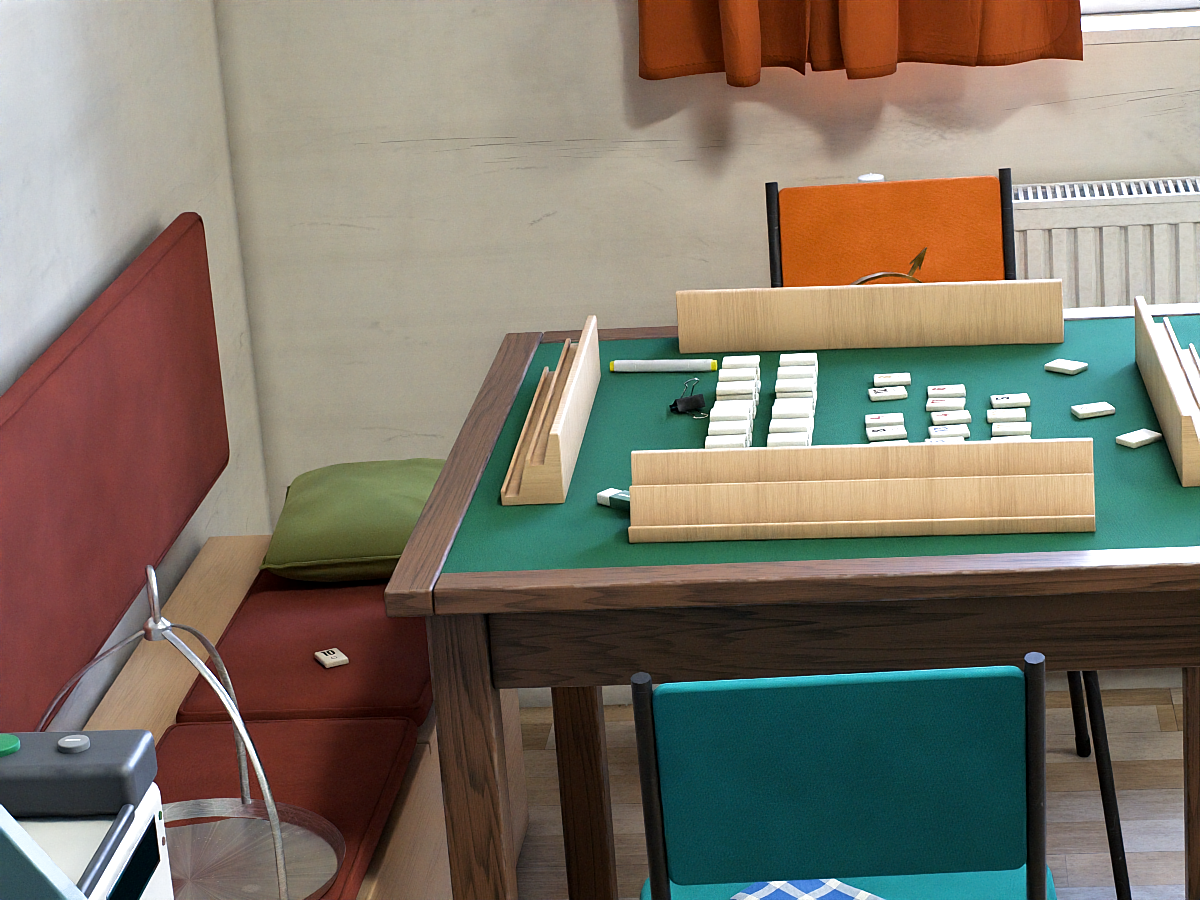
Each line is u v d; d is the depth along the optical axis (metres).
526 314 4.256
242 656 3.419
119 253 3.639
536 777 4.182
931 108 4.111
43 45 3.362
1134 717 4.228
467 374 4.292
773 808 2.372
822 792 2.362
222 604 3.711
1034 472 2.796
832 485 2.806
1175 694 4.295
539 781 4.169
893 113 4.118
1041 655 2.300
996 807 2.365
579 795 3.636
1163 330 3.226
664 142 4.161
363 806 3.008
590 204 4.198
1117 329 3.390
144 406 3.477
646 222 4.199
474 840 2.842
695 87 4.134
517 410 3.260
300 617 3.539
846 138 4.135
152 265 3.573
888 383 3.242
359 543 3.586
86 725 3.368
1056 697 4.317
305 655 3.407
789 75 4.116
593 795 3.634
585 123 4.164
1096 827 3.899
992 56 3.942
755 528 2.801
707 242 4.199
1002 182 3.881
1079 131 4.100
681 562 2.764
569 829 3.651
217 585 3.778
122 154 3.669
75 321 3.327
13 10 3.257
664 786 2.363
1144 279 4.025
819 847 2.391
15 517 2.990
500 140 4.183
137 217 3.727
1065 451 2.791
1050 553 2.707
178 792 3.056
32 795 1.890
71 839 1.865
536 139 4.178
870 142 4.133
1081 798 3.986
